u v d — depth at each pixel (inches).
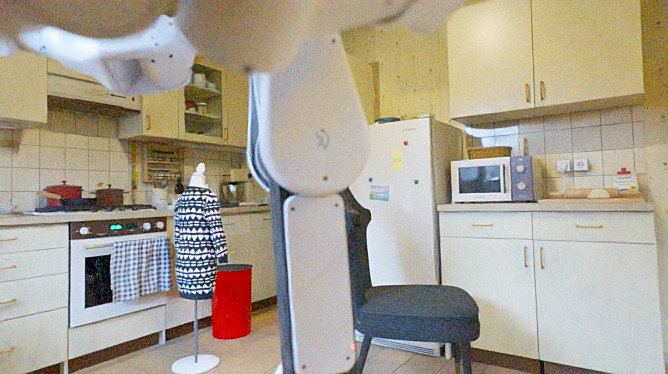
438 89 122.80
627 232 77.98
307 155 22.61
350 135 23.37
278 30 9.04
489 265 91.40
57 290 91.42
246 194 156.65
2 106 93.49
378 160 105.10
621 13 87.81
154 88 32.51
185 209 95.99
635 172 92.26
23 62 97.13
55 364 92.94
